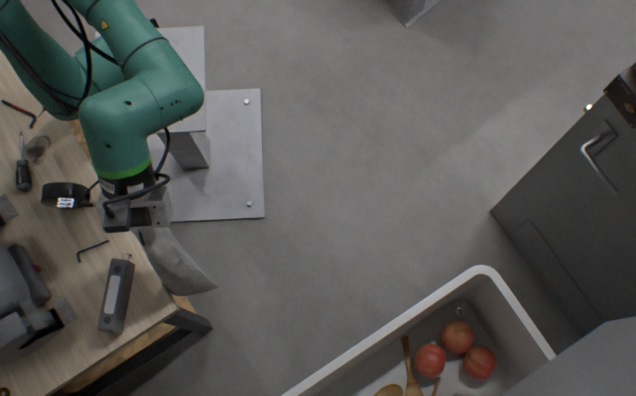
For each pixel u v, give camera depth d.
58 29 2.806
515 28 2.796
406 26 2.790
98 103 1.288
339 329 2.572
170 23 2.808
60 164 1.868
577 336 2.562
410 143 2.707
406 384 1.936
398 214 2.653
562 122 2.720
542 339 1.674
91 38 2.798
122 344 1.776
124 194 1.372
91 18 1.406
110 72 1.757
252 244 2.634
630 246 1.828
